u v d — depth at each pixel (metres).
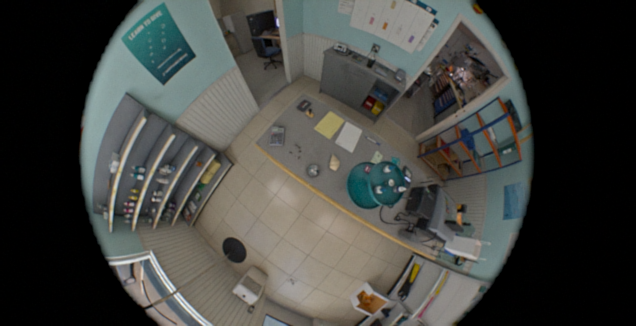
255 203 1.463
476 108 0.549
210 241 1.206
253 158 1.683
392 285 0.943
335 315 0.801
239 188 1.525
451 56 1.636
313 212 1.442
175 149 0.865
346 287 1.023
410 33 0.643
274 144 0.723
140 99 0.344
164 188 0.755
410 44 0.750
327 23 1.121
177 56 0.454
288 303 0.916
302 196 1.513
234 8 1.678
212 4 1.052
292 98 2.091
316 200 1.496
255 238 1.293
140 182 0.470
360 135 0.767
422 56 0.764
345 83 1.586
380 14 0.664
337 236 1.325
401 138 1.842
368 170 0.552
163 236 0.642
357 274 1.099
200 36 0.502
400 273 1.015
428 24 0.412
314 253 1.244
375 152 0.725
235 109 1.473
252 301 0.625
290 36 1.327
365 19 0.818
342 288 1.020
